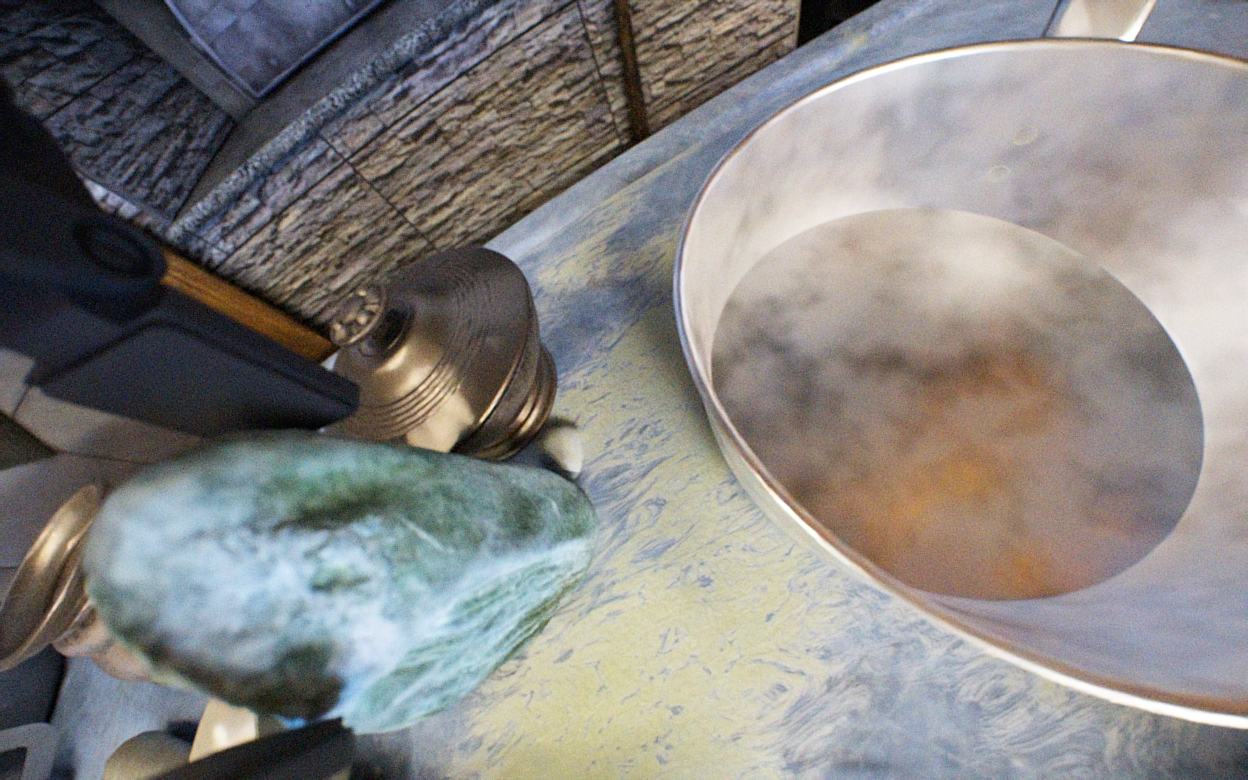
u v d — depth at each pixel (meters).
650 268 0.216
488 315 0.142
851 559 0.067
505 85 0.707
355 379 0.140
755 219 0.159
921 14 0.235
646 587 0.147
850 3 1.198
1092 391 0.116
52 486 0.488
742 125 0.244
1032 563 0.104
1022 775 0.090
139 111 0.629
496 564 0.083
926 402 0.134
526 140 0.813
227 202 0.614
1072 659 0.054
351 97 0.588
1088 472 0.108
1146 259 0.114
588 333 0.211
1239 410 0.091
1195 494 0.094
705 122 0.251
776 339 0.165
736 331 0.173
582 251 0.242
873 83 0.122
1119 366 0.115
